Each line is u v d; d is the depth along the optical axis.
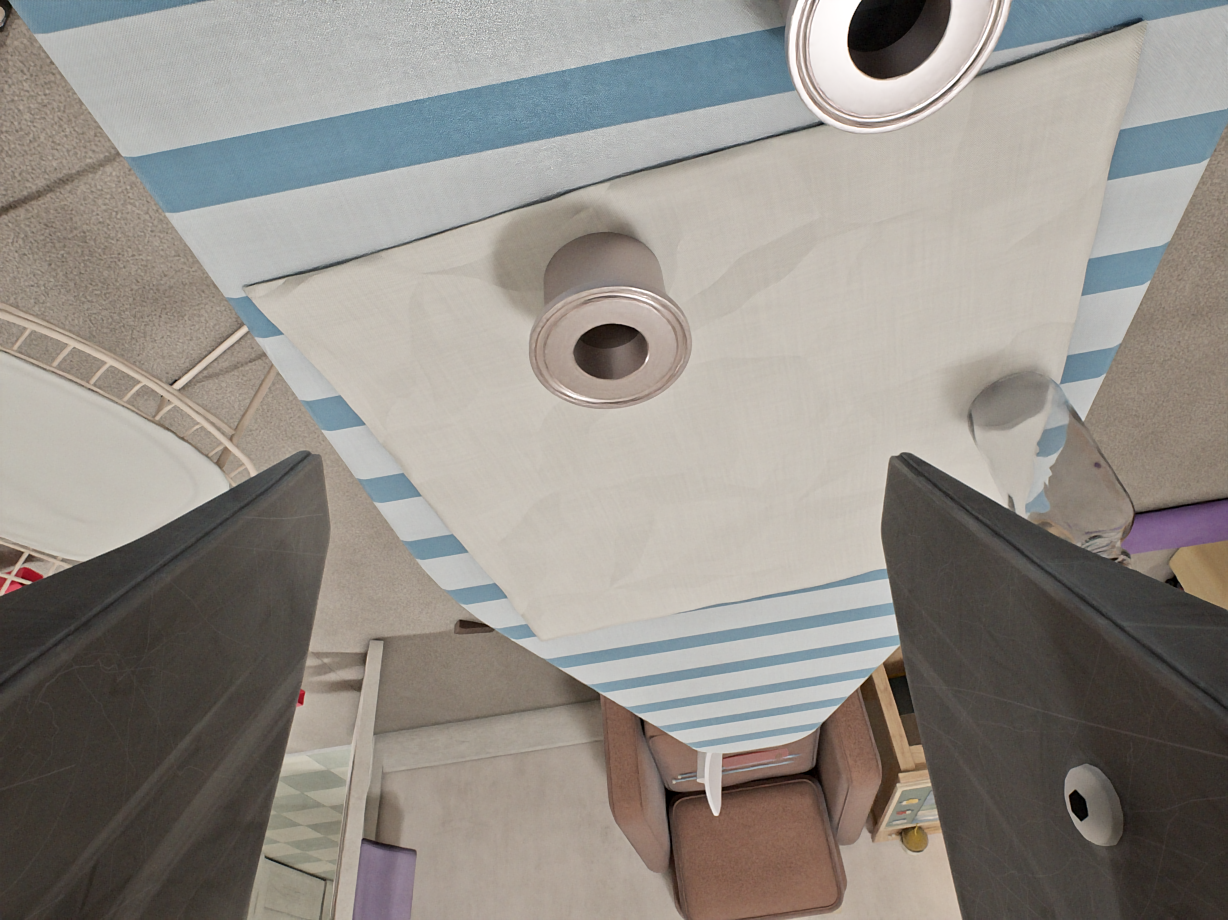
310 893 4.296
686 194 0.232
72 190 1.099
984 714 0.076
